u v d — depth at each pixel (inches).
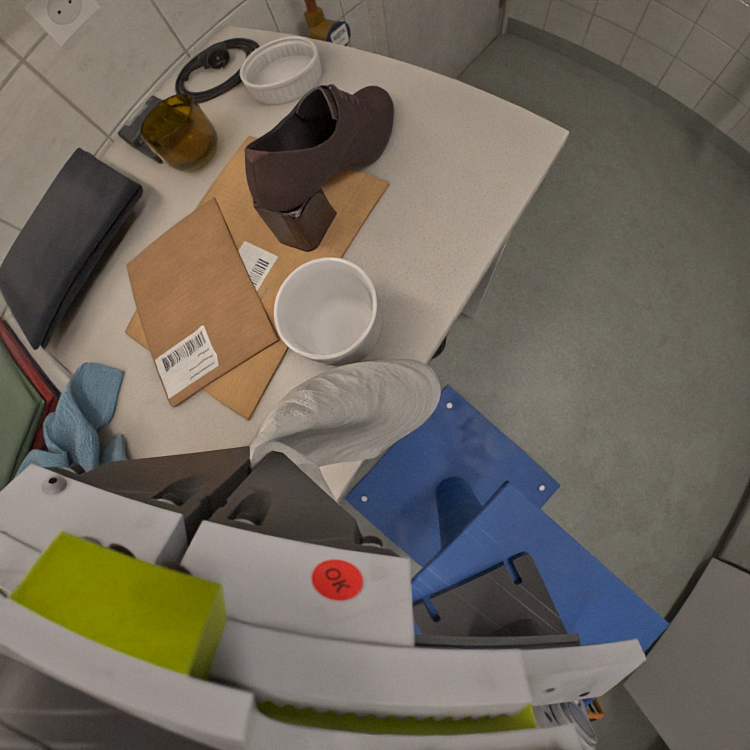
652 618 12.06
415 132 15.57
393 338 14.60
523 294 49.75
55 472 2.62
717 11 27.27
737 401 44.74
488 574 12.71
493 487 47.00
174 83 17.83
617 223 49.49
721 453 44.27
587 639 12.30
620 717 40.71
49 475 2.46
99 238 14.09
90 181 14.44
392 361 12.27
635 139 50.65
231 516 3.04
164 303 15.45
